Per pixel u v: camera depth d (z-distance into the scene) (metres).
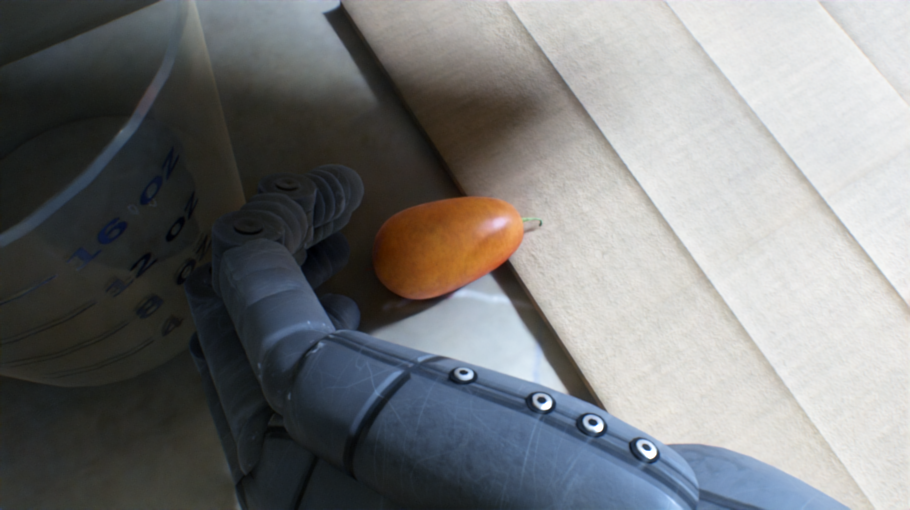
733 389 0.198
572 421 0.090
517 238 0.194
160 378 0.192
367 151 0.219
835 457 0.194
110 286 0.131
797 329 0.205
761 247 0.213
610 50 0.232
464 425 0.090
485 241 0.189
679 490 0.085
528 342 0.203
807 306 0.207
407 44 0.227
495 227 0.190
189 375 0.193
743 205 0.217
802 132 0.227
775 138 0.225
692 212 0.215
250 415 0.115
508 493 0.087
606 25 0.235
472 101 0.222
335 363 0.098
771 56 0.236
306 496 0.101
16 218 0.204
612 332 0.201
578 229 0.210
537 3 0.236
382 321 0.202
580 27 0.234
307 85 0.225
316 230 0.164
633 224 0.212
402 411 0.093
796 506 0.084
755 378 0.199
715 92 0.229
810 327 0.205
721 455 0.091
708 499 0.086
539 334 0.204
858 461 0.194
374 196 0.214
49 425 0.186
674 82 0.229
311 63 0.227
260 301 0.110
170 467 0.185
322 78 0.226
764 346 0.203
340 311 0.185
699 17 0.239
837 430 0.196
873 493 0.191
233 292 0.116
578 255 0.208
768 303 0.207
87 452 0.185
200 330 0.133
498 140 0.218
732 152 0.223
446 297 0.205
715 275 0.209
